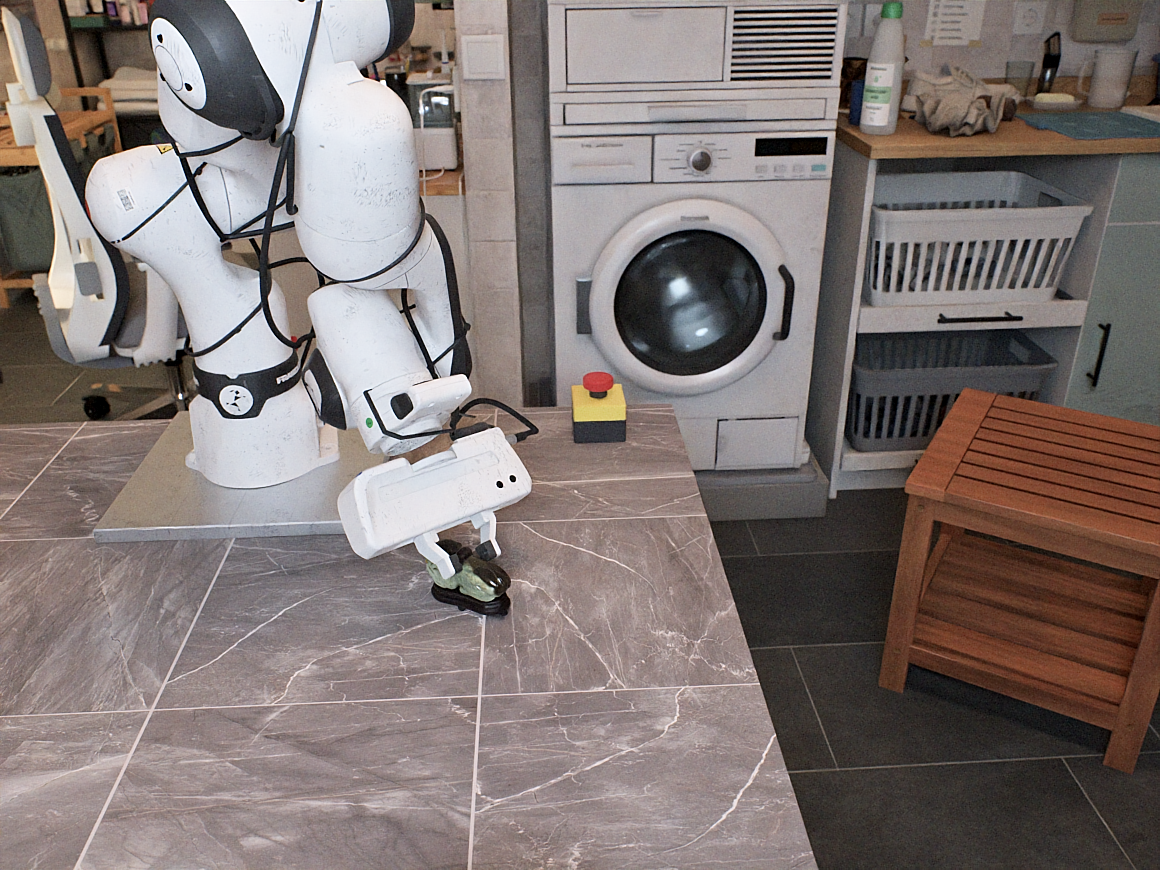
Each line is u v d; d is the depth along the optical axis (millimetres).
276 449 1158
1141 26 2616
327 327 966
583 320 2184
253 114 755
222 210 1031
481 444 1002
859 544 2345
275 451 1158
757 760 794
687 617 961
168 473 1193
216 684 882
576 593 998
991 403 1976
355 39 786
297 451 1177
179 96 760
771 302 2178
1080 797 1657
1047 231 2274
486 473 991
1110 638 1866
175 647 929
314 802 761
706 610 970
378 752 807
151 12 732
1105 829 1598
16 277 3988
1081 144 2122
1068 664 1792
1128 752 1687
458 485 966
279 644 931
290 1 742
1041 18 2578
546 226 2636
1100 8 2519
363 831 736
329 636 941
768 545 2346
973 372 2413
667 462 1241
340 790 771
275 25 736
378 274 878
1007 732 1793
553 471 1224
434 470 961
